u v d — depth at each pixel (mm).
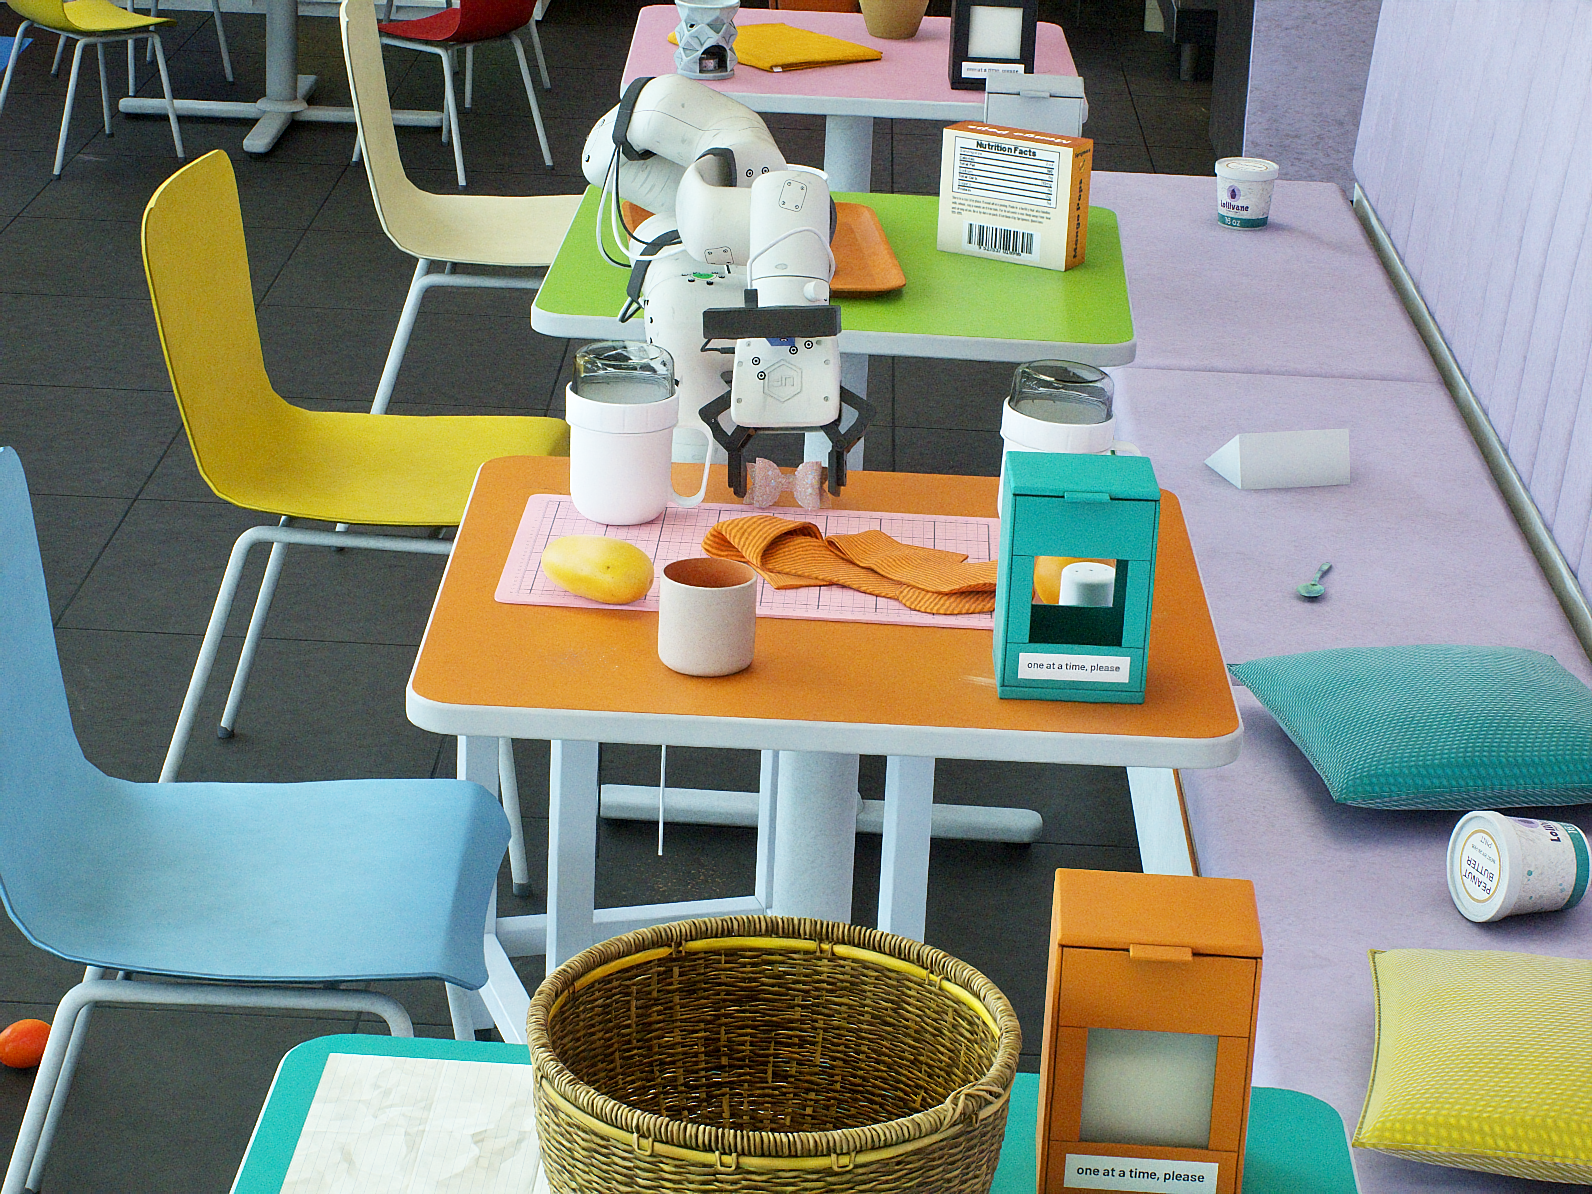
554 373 6530
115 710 4897
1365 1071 3016
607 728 2917
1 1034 3890
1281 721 3632
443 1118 2248
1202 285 5482
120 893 3277
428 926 3216
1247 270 5583
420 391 6387
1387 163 5831
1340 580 4208
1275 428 4782
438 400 6340
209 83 8790
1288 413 4851
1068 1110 2144
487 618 3106
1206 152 8533
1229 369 5067
